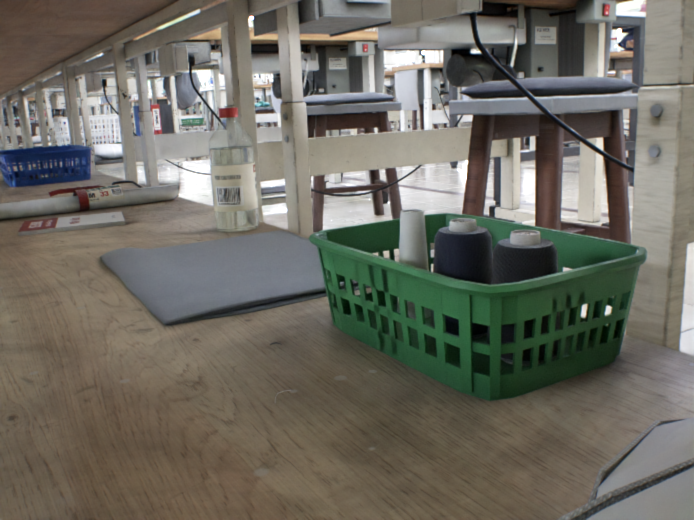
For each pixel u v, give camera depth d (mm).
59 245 1252
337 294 693
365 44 2848
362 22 1545
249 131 1431
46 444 489
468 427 488
